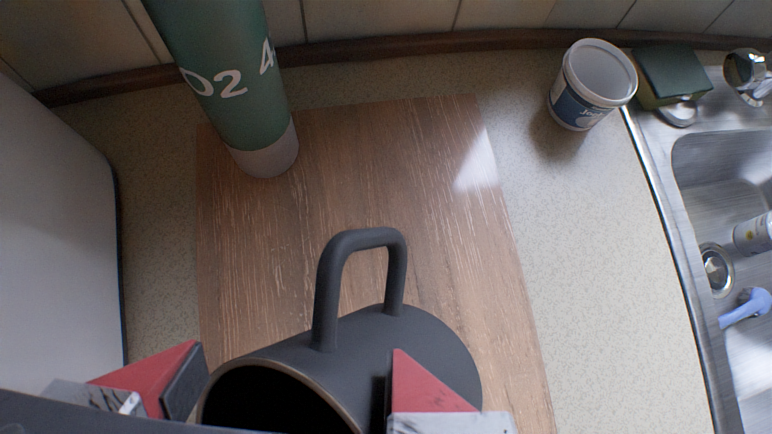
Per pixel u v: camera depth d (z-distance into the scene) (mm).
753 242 521
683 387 324
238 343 318
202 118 387
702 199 581
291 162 360
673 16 419
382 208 363
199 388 125
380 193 367
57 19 297
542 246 362
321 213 358
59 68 351
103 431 69
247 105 254
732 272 541
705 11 411
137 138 376
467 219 363
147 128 380
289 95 400
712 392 319
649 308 348
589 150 399
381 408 117
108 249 309
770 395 456
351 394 115
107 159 351
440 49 417
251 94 248
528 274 353
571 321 341
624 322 342
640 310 347
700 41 445
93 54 348
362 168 374
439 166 379
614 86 381
